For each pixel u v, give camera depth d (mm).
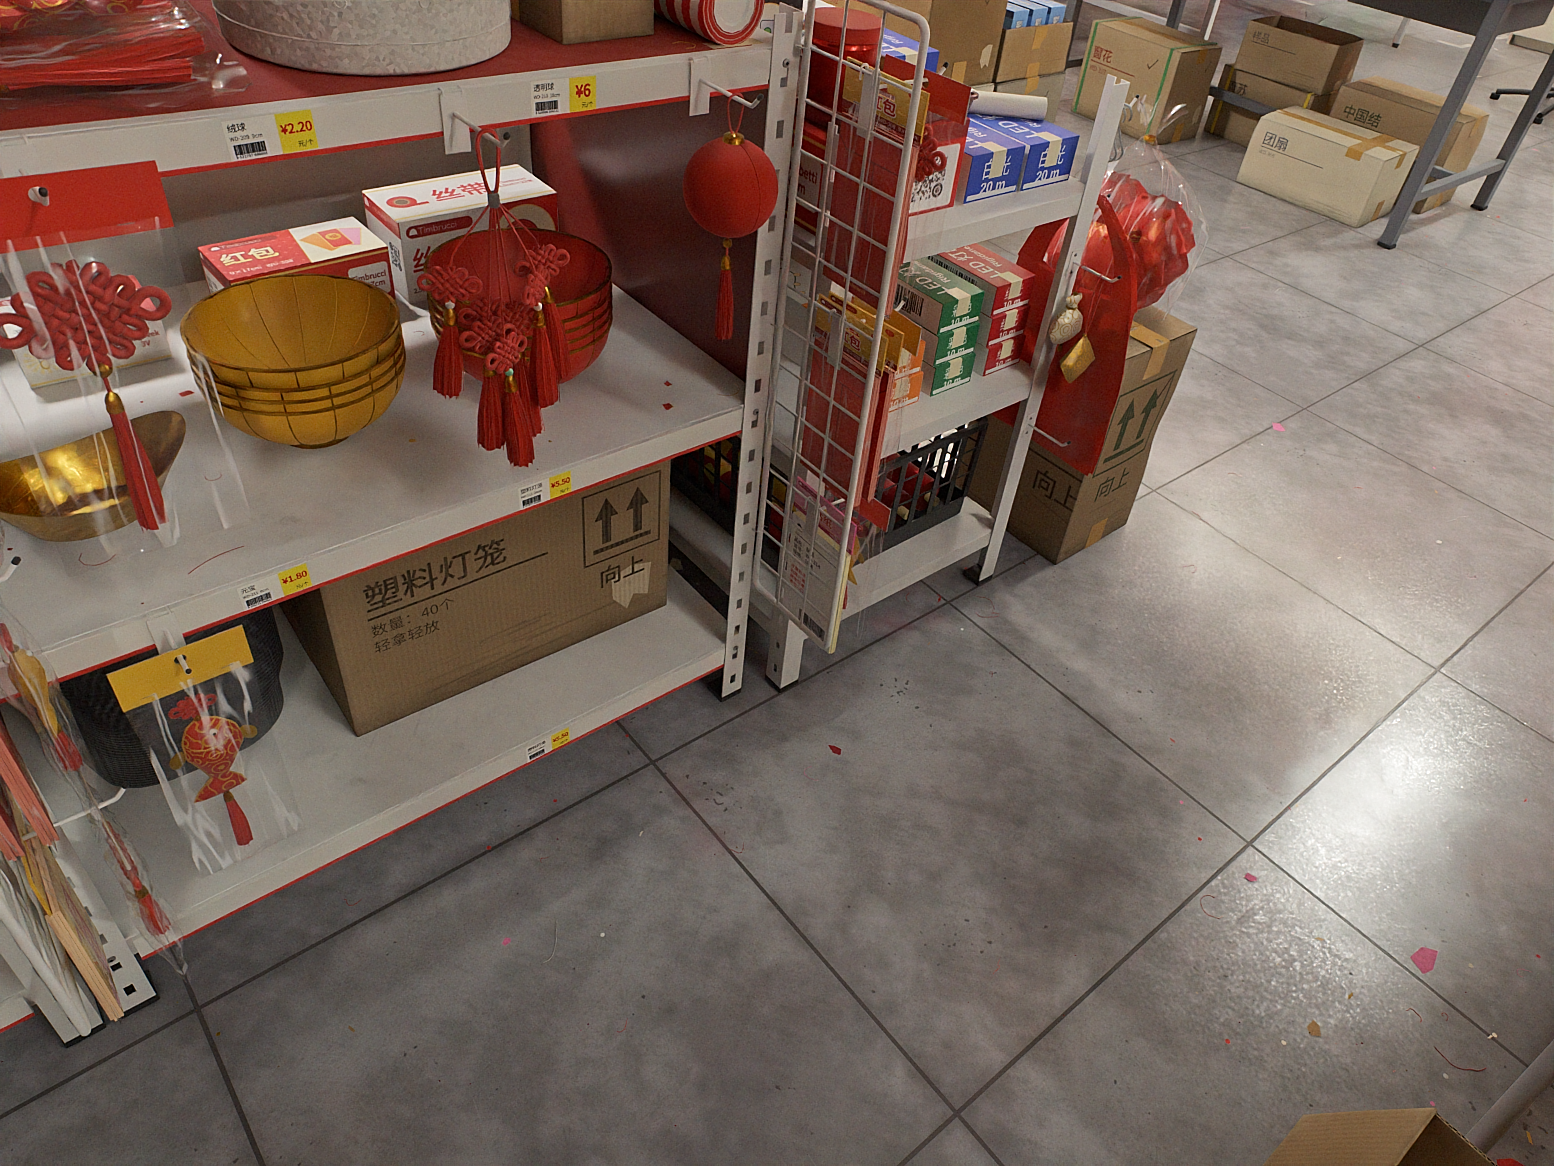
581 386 1272
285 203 1478
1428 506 2226
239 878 1178
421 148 1559
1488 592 2020
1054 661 1752
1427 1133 1014
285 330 1147
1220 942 1383
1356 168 3364
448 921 1294
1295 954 1381
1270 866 1484
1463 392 2638
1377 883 1480
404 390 1227
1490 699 1792
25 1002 1066
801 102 1068
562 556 1389
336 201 1521
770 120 1067
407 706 1363
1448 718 1747
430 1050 1176
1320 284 3058
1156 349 1731
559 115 912
